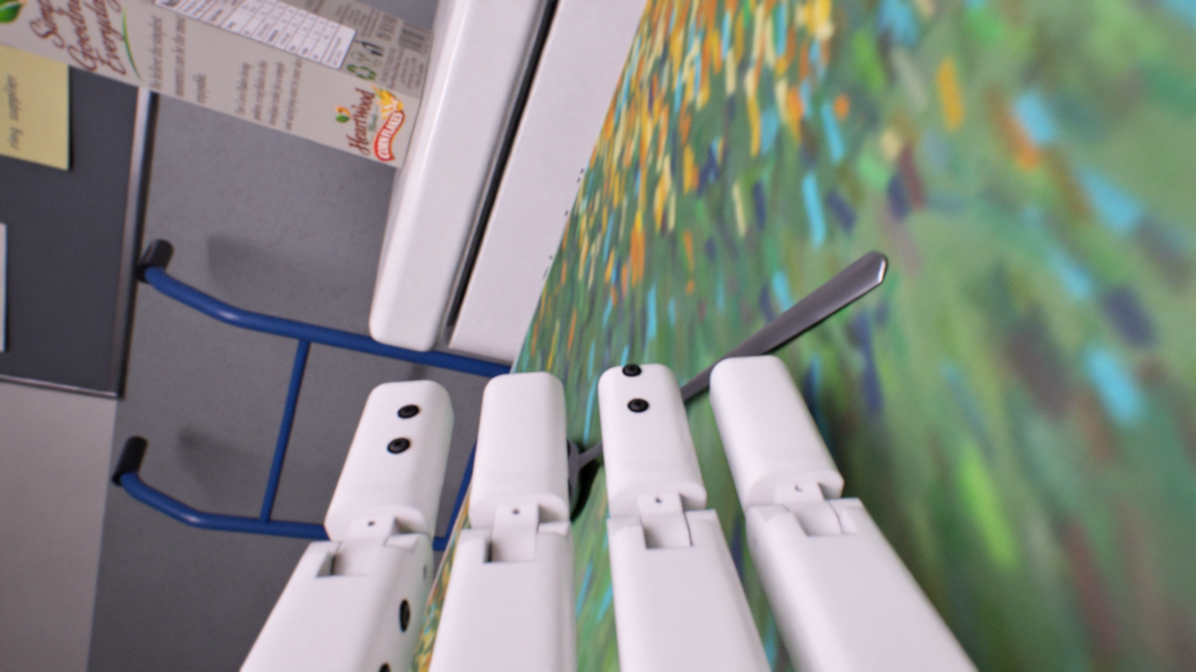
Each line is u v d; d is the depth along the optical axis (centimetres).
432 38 69.2
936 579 10.1
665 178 23.3
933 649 6.4
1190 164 8.2
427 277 49.0
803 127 16.2
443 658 6.6
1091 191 9.3
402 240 47.5
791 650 7.5
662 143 24.3
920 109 12.7
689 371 18.6
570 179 48.6
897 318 12.0
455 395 127.0
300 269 108.8
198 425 117.0
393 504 8.9
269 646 6.9
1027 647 8.7
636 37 30.0
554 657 6.6
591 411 24.7
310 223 105.8
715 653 6.5
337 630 7.0
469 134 45.0
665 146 23.9
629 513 9.4
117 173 95.1
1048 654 8.4
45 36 50.2
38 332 102.3
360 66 57.2
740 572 14.5
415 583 8.2
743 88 19.5
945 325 11.0
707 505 16.2
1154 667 7.4
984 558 9.5
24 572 121.9
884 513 11.3
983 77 11.5
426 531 9.3
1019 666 8.7
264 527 99.8
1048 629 8.5
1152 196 8.5
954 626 9.7
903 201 12.6
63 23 49.8
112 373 107.4
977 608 9.4
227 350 112.0
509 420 10.2
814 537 8.0
